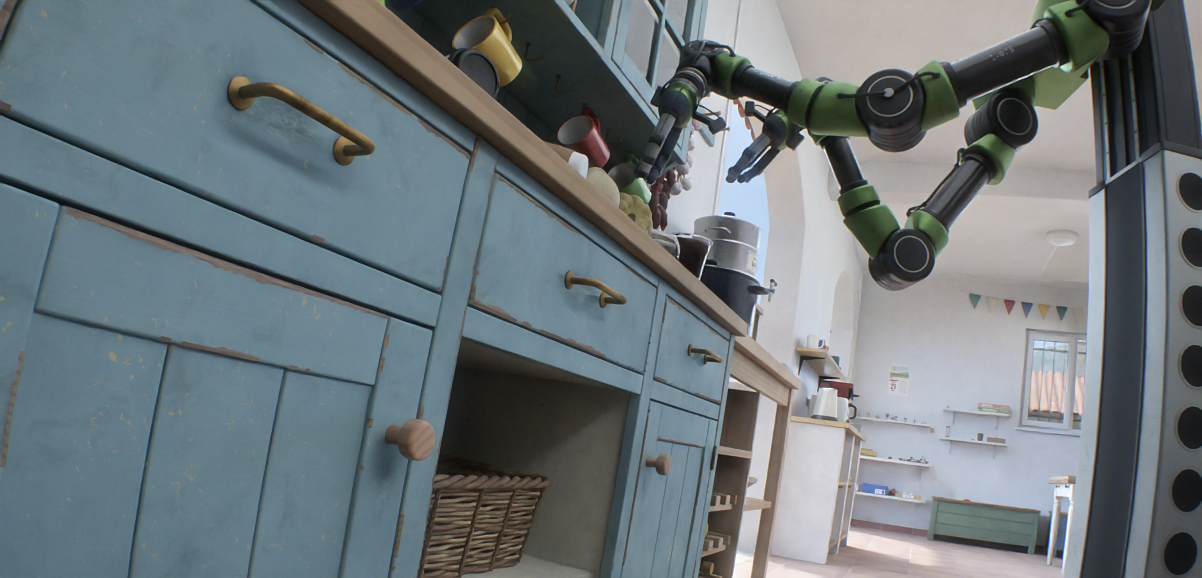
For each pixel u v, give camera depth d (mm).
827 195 5442
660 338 1150
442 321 652
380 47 527
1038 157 4582
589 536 1092
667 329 1173
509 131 685
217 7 410
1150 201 968
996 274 7341
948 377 7674
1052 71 1234
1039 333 7397
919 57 3788
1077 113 3898
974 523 6865
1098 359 1087
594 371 946
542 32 1207
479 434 1215
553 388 1173
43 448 342
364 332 565
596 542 1086
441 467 1158
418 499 640
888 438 7826
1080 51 878
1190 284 899
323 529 543
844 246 6572
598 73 1323
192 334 424
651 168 1154
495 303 726
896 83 983
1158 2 947
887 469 7758
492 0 1127
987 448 7334
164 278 403
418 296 621
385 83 557
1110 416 1021
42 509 341
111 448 381
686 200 2551
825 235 5476
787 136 1252
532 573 989
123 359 386
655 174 1144
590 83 1369
